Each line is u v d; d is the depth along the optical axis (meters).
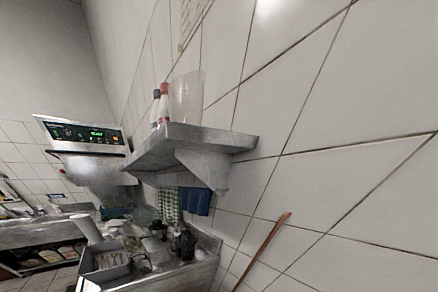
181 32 0.383
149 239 0.706
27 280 1.583
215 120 0.402
